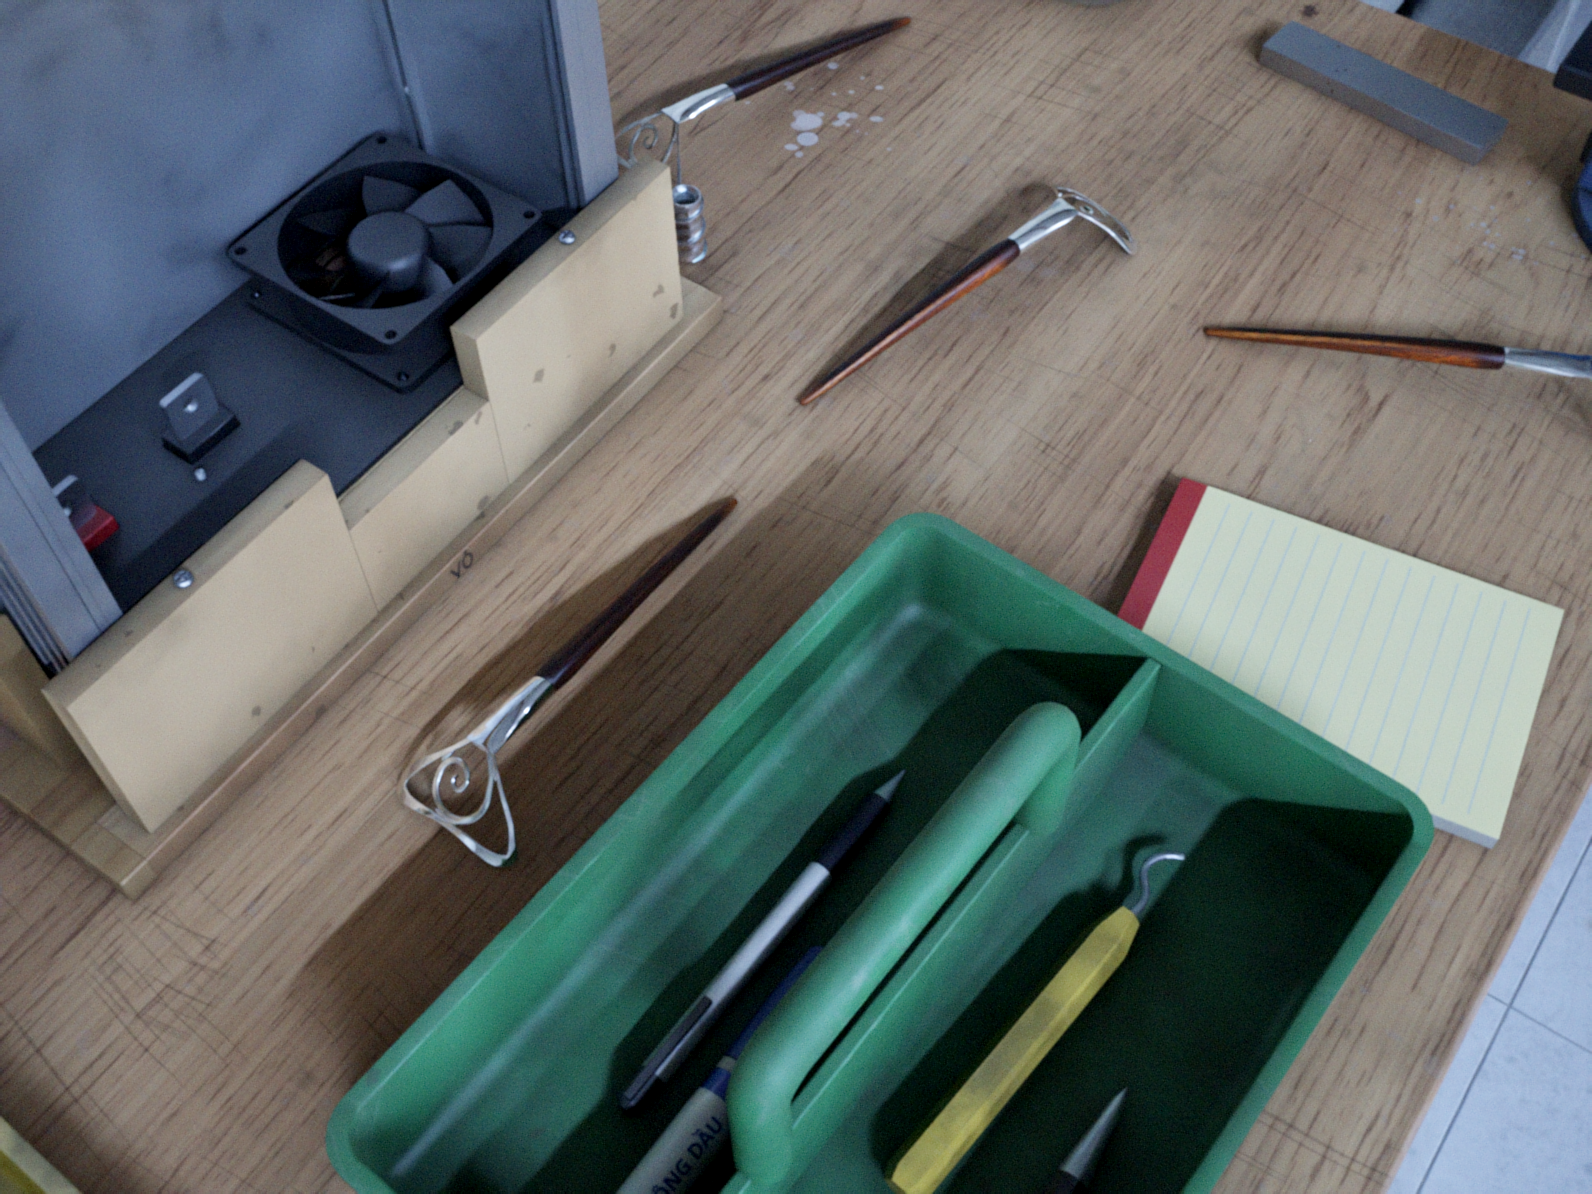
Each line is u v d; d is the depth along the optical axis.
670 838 0.545
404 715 0.595
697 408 0.676
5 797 0.564
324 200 0.633
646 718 0.593
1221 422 0.669
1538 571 0.625
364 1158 0.476
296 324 0.615
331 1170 0.504
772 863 0.557
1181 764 0.574
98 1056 0.525
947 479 0.653
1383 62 0.780
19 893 0.557
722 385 0.683
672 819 0.539
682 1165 0.484
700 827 0.560
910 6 0.824
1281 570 0.618
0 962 0.543
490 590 0.625
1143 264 0.720
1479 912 0.547
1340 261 0.720
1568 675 0.599
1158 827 0.563
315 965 0.541
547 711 0.595
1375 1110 0.511
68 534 0.480
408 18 0.612
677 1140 0.487
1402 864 0.502
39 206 0.541
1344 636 0.601
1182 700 0.551
